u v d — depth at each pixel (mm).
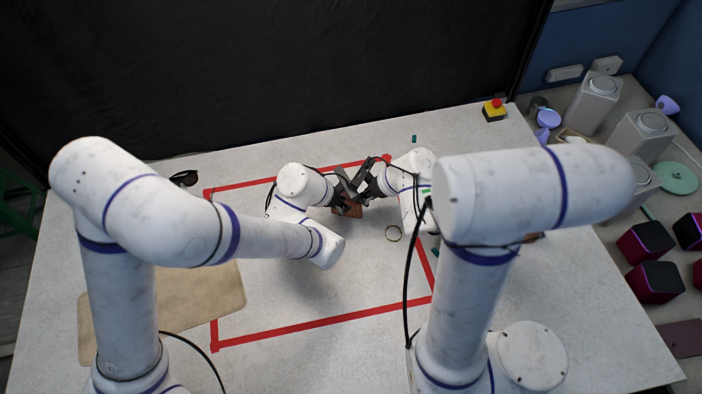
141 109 1496
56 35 1216
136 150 1652
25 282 2420
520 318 1306
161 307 1362
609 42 1918
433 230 1122
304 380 1229
